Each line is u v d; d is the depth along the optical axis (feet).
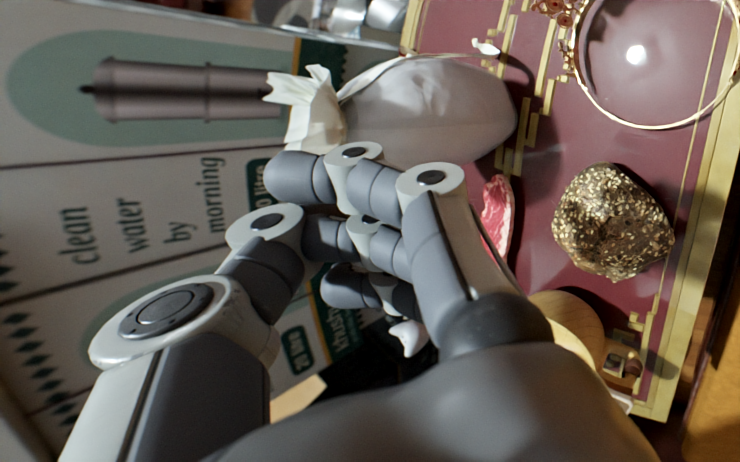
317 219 0.229
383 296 0.279
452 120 0.615
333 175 0.213
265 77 0.632
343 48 0.928
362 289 0.265
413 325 0.708
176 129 0.390
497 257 0.233
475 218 0.268
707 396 1.546
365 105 0.454
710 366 1.591
